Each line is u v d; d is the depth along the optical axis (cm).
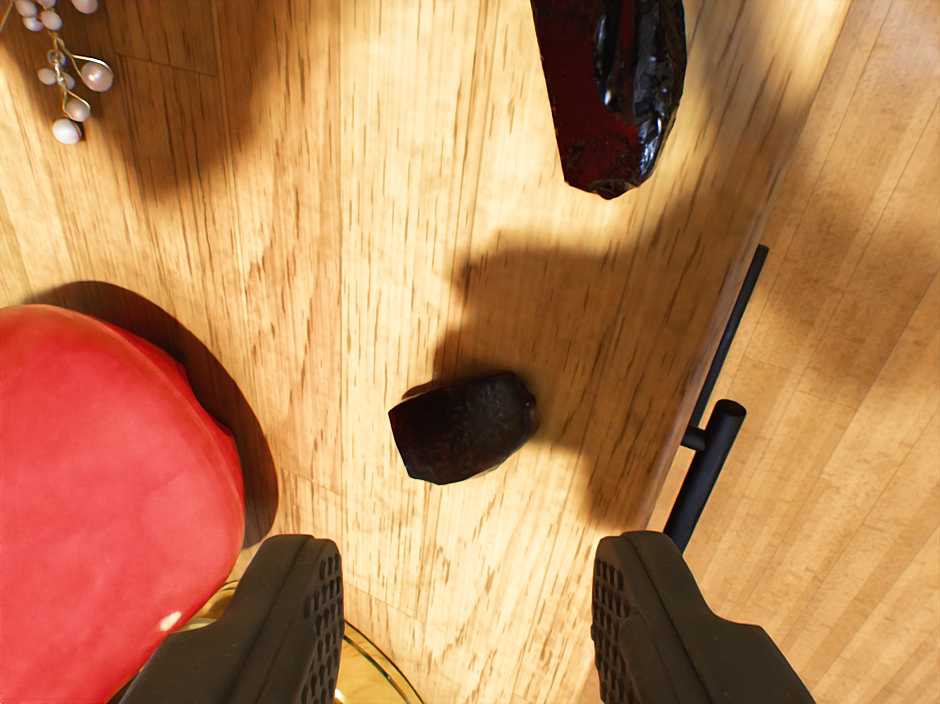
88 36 17.5
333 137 15.3
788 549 112.2
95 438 16.9
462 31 12.7
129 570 17.0
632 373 14.5
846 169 82.1
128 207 20.1
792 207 87.0
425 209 15.0
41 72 17.9
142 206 19.7
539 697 22.1
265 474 23.6
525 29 12.1
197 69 16.2
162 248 20.2
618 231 13.1
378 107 14.4
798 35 10.3
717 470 24.2
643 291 13.5
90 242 21.9
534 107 12.7
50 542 15.3
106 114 18.6
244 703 6.0
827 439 99.7
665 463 15.3
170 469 18.2
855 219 84.2
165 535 17.9
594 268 13.8
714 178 11.8
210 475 19.4
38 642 14.9
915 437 93.5
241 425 22.8
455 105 13.5
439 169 14.4
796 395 98.8
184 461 18.7
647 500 16.0
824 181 83.8
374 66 13.9
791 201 86.7
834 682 121.1
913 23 72.6
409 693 25.5
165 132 17.8
